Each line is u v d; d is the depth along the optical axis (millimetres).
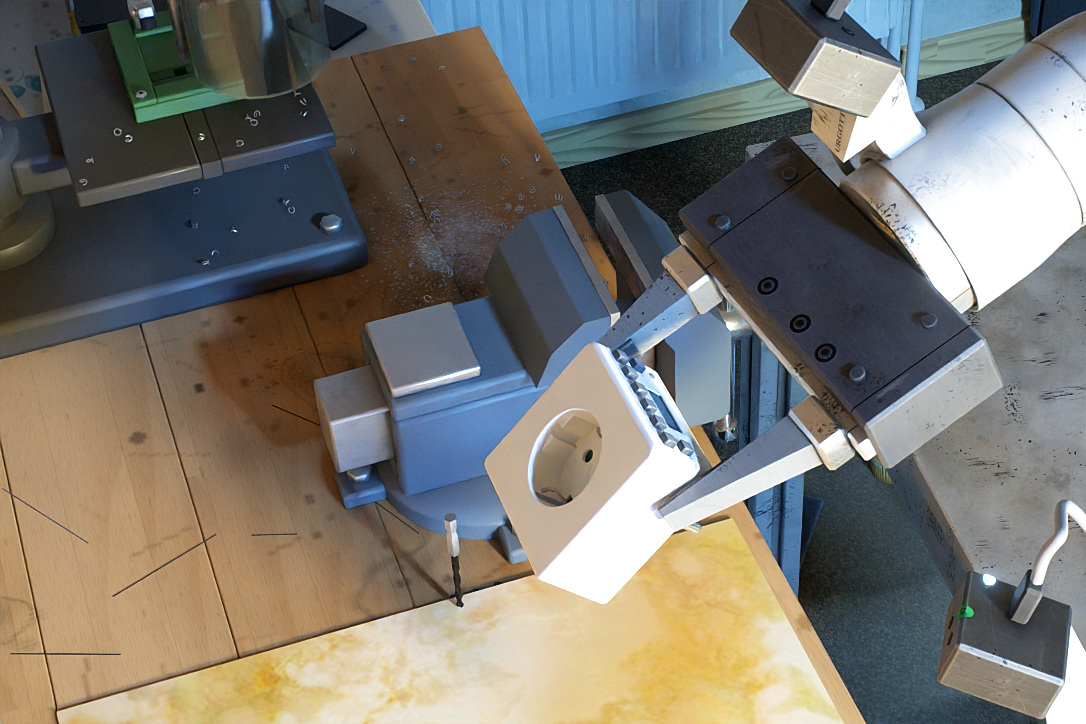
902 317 803
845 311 814
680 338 1226
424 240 1458
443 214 1477
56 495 1303
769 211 855
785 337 820
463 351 1228
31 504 1299
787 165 864
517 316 1241
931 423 801
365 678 1189
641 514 817
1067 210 817
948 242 805
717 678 1178
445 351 1228
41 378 1378
